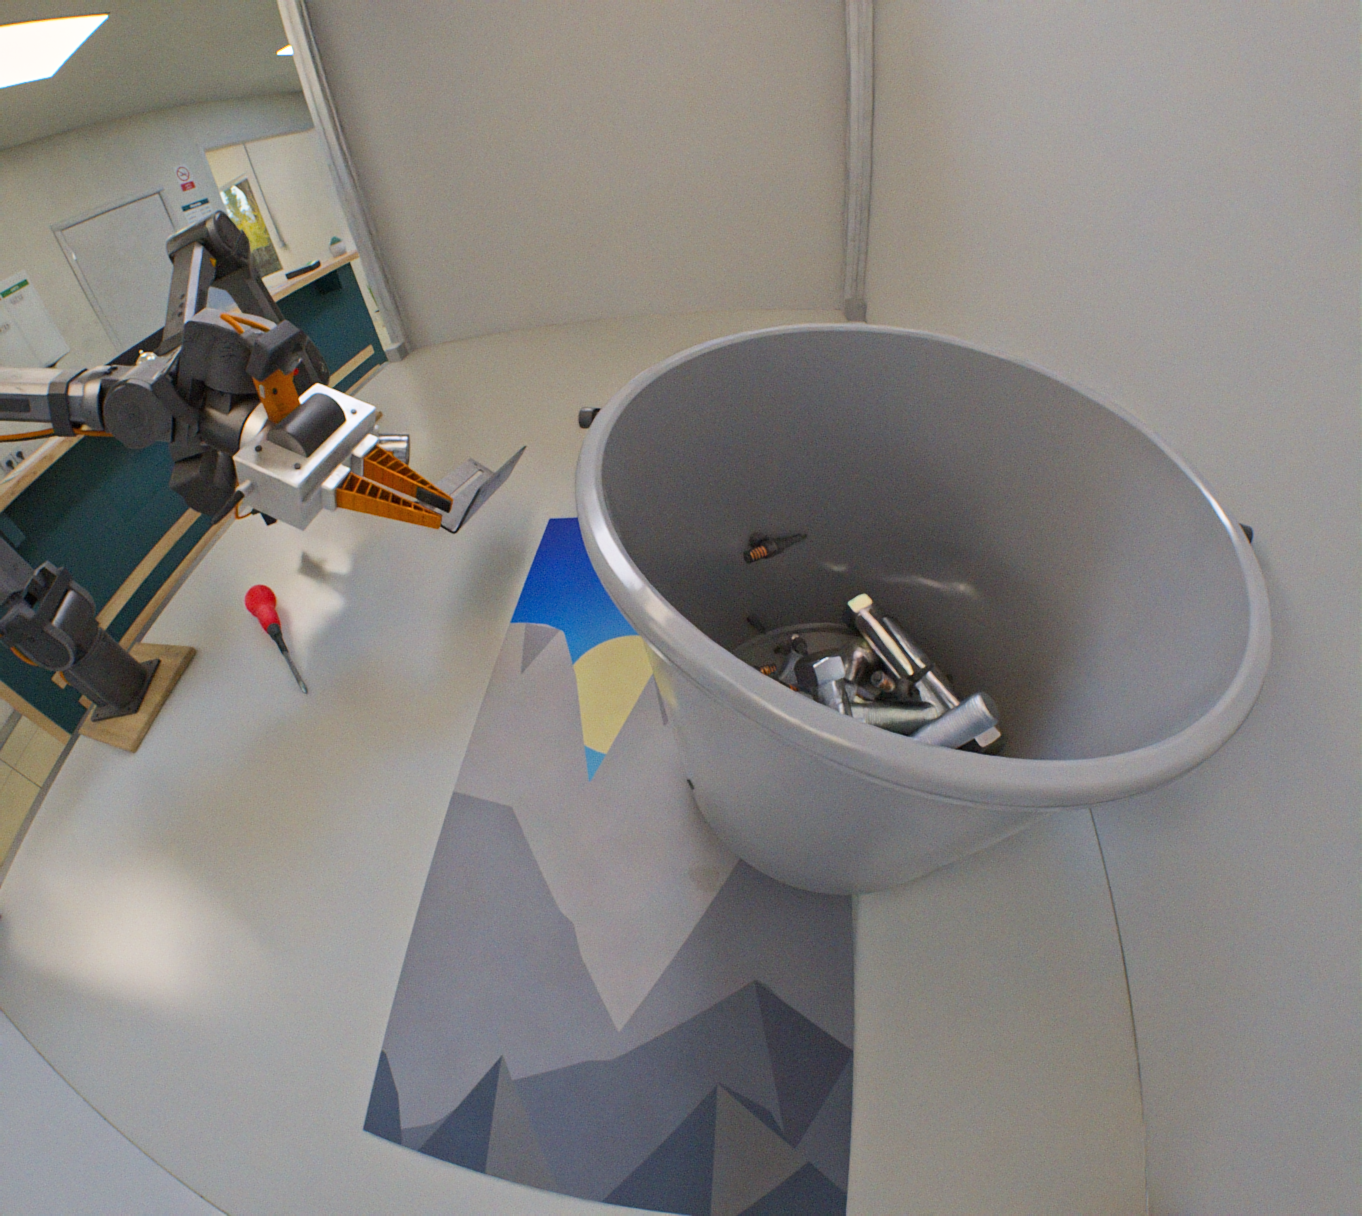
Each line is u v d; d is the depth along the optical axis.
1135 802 0.249
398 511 0.393
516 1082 0.240
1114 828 0.265
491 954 0.294
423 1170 0.205
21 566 0.336
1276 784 0.144
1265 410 0.148
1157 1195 0.122
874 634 0.362
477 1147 0.214
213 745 0.428
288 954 0.297
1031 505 0.264
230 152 3.622
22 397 0.243
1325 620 0.124
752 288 0.967
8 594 0.320
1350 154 0.061
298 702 0.453
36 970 0.264
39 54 0.742
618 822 0.347
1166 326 0.205
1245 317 0.147
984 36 0.284
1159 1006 0.184
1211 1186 0.096
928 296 0.582
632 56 0.646
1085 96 0.203
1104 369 0.273
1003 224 0.364
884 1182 0.181
